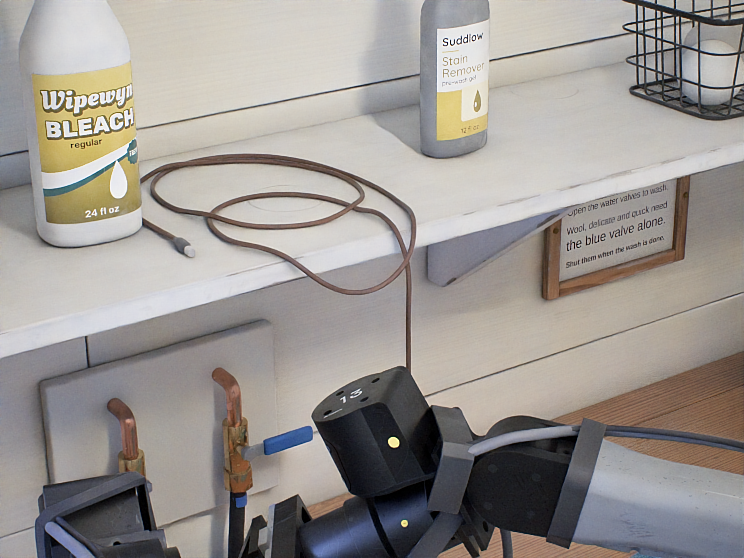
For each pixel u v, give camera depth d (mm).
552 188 1389
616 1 1771
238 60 1508
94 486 926
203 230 1300
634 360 1995
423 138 1470
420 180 1414
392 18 1598
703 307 2040
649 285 1965
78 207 1248
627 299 1949
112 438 1543
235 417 1574
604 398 1986
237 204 1359
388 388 979
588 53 1771
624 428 976
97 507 921
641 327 1983
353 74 1592
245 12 1495
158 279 1201
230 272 1214
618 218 1880
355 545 995
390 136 1540
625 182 1434
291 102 1558
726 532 932
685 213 1937
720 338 2082
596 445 962
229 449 1584
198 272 1214
